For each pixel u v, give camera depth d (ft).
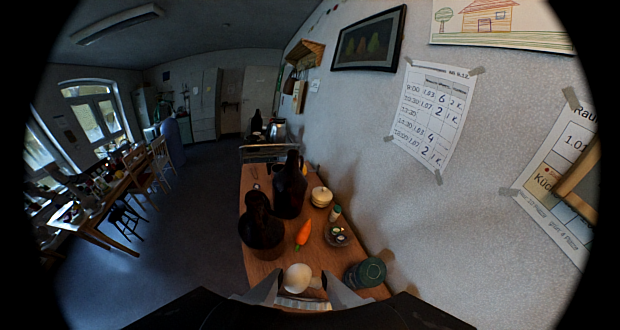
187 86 4.744
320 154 2.510
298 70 3.326
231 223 3.791
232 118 9.094
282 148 3.337
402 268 0.790
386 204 1.165
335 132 1.981
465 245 0.260
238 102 8.463
